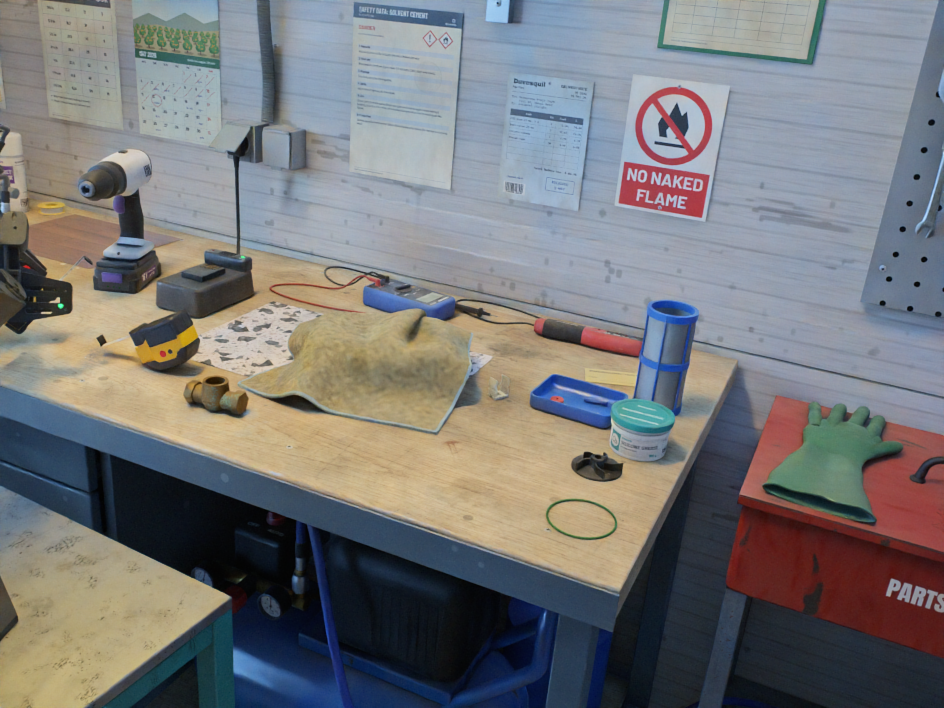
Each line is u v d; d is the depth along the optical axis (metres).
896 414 1.427
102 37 1.846
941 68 1.232
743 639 1.674
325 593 1.210
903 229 1.317
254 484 1.081
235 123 1.723
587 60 1.450
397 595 1.217
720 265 1.467
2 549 1.089
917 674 1.553
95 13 1.834
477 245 1.642
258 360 1.350
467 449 1.153
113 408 1.182
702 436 1.266
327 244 1.781
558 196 1.543
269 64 1.675
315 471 1.076
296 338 1.335
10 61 1.978
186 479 1.130
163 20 1.769
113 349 1.351
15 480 1.338
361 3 1.581
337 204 1.740
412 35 1.560
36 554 1.085
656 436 1.142
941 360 1.373
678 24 1.370
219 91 1.768
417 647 1.233
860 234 1.363
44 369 1.272
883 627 1.158
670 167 1.447
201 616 1.007
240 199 1.835
